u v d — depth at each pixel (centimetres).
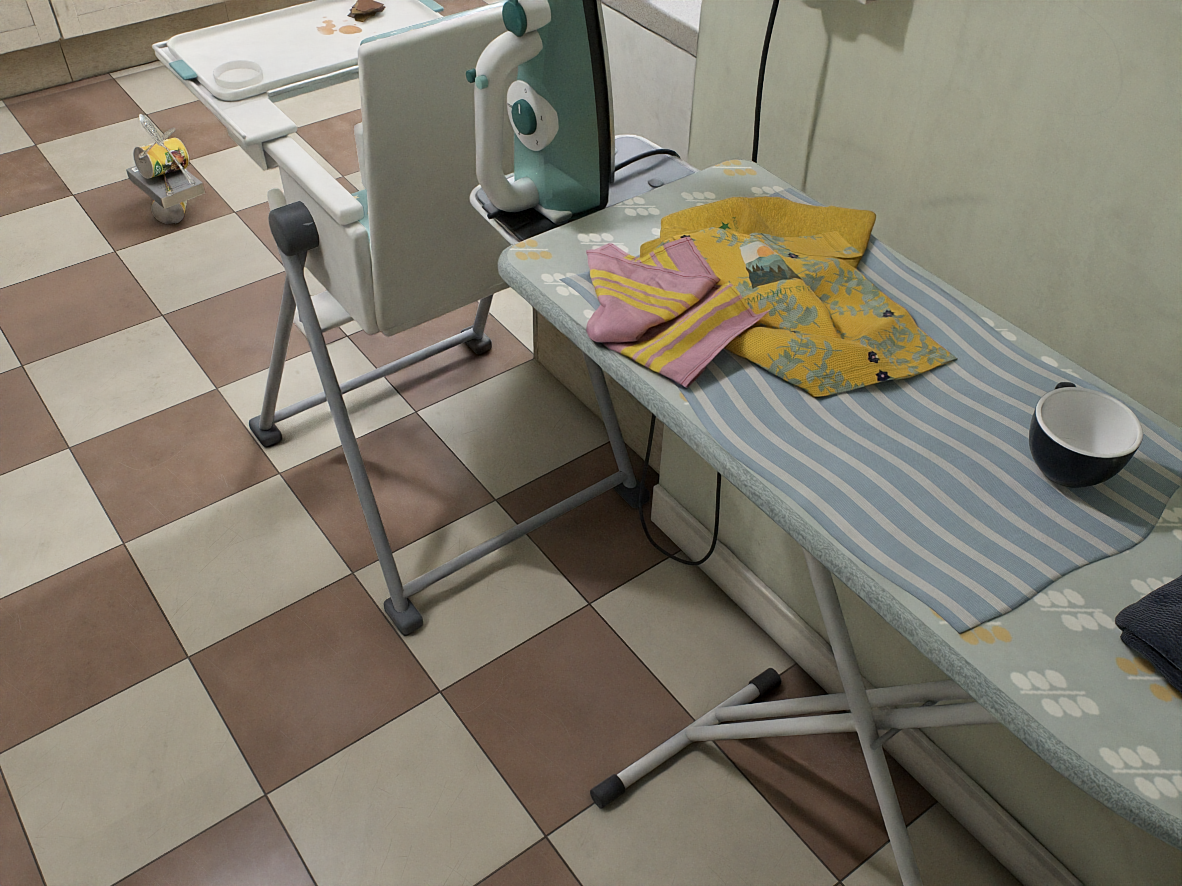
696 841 161.7
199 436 220.3
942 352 105.4
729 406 99.7
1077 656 81.1
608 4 165.8
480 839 161.3
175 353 238.5
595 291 110.2
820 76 127.2
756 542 181.5
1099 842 143.0
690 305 107.9
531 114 116.4
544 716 176.1
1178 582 84.0
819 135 131.2
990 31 106.8
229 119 160.8
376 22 186.1
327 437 220.8
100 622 187.6
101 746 171.0
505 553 200.1
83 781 166.8
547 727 174.7
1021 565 87.0
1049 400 93.3
